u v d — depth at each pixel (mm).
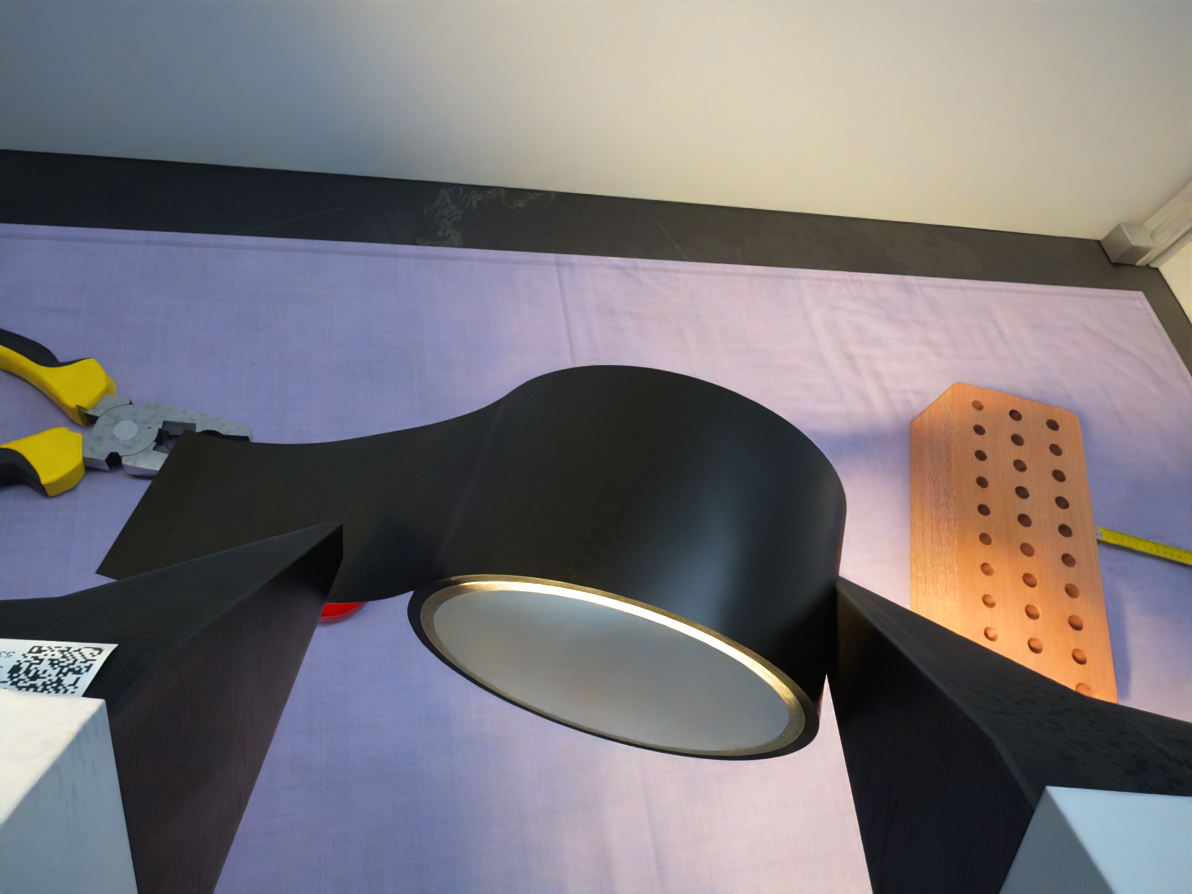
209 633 79
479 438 129
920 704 87
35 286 454
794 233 649
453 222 560
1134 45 561
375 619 414
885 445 562
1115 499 595
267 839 354
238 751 90
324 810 366
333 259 517
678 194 623
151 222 496
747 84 542
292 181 541
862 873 414
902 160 628
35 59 447
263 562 100
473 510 113
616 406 113
